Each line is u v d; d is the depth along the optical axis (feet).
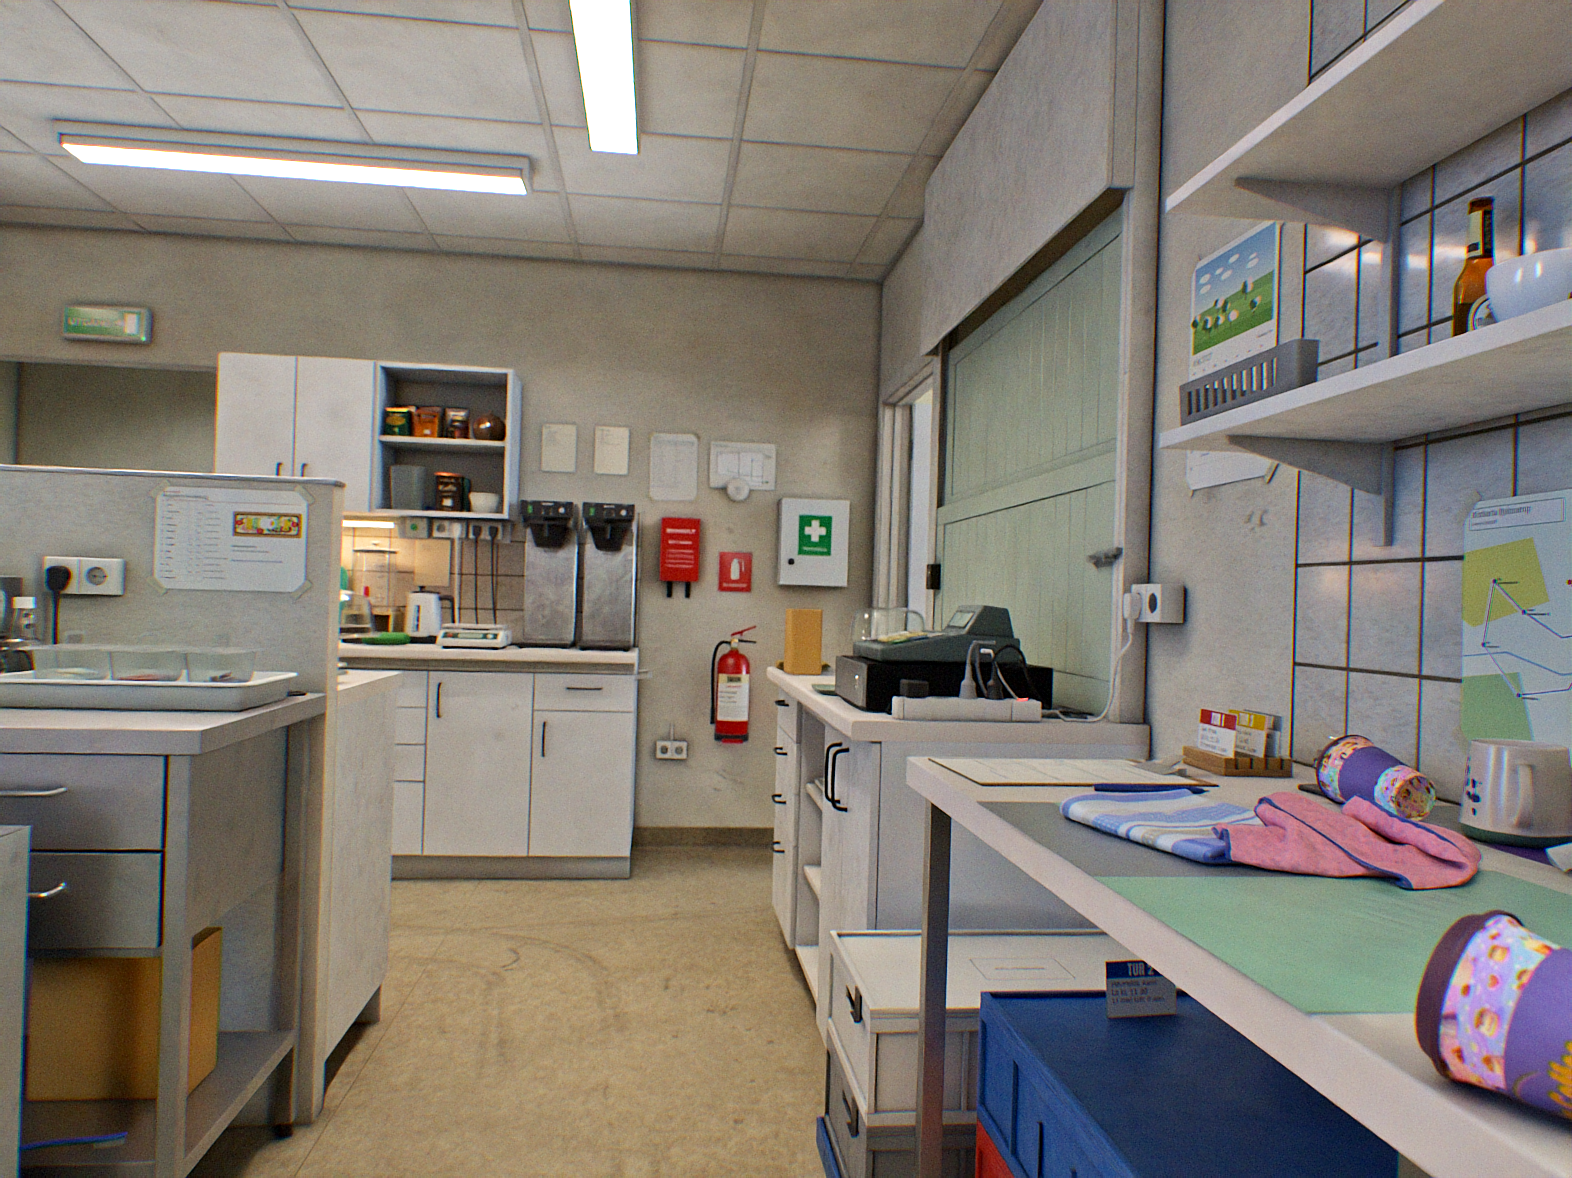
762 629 16.653
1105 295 8.032
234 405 14.706
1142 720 7.335
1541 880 3.171
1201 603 6.635
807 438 16.745
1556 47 3.680
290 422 14.791
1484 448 4.377
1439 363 3.399
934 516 12.419
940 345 12.392
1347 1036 1.951
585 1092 8.319
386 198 13.948
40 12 9.633
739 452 16.600
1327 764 4.285
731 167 12.578
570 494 16.314
